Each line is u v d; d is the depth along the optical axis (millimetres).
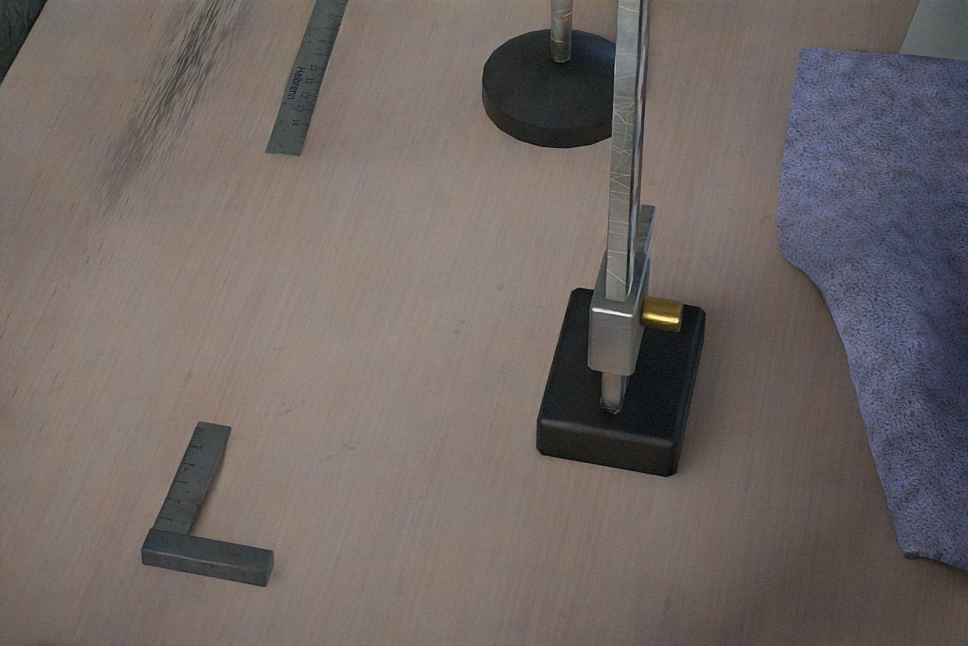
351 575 1024
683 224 1165
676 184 1185
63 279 1154
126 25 1287
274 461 1069
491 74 1225
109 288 1149
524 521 1041
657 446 1042
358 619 1008
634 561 1024
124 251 1166
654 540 1031
